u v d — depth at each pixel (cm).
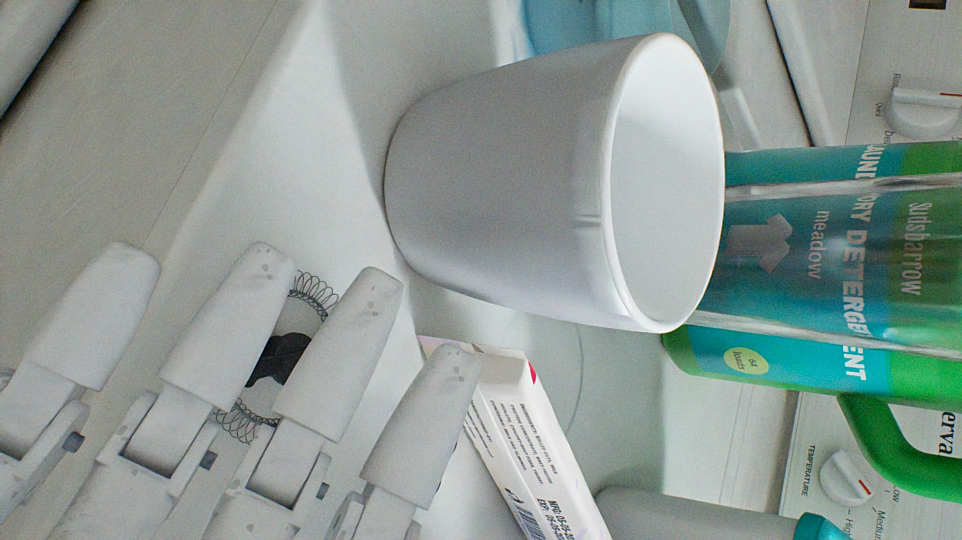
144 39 27.5
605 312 19.7
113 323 12.0
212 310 12.8
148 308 17.5
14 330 21.4
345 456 22.6
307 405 13.0
